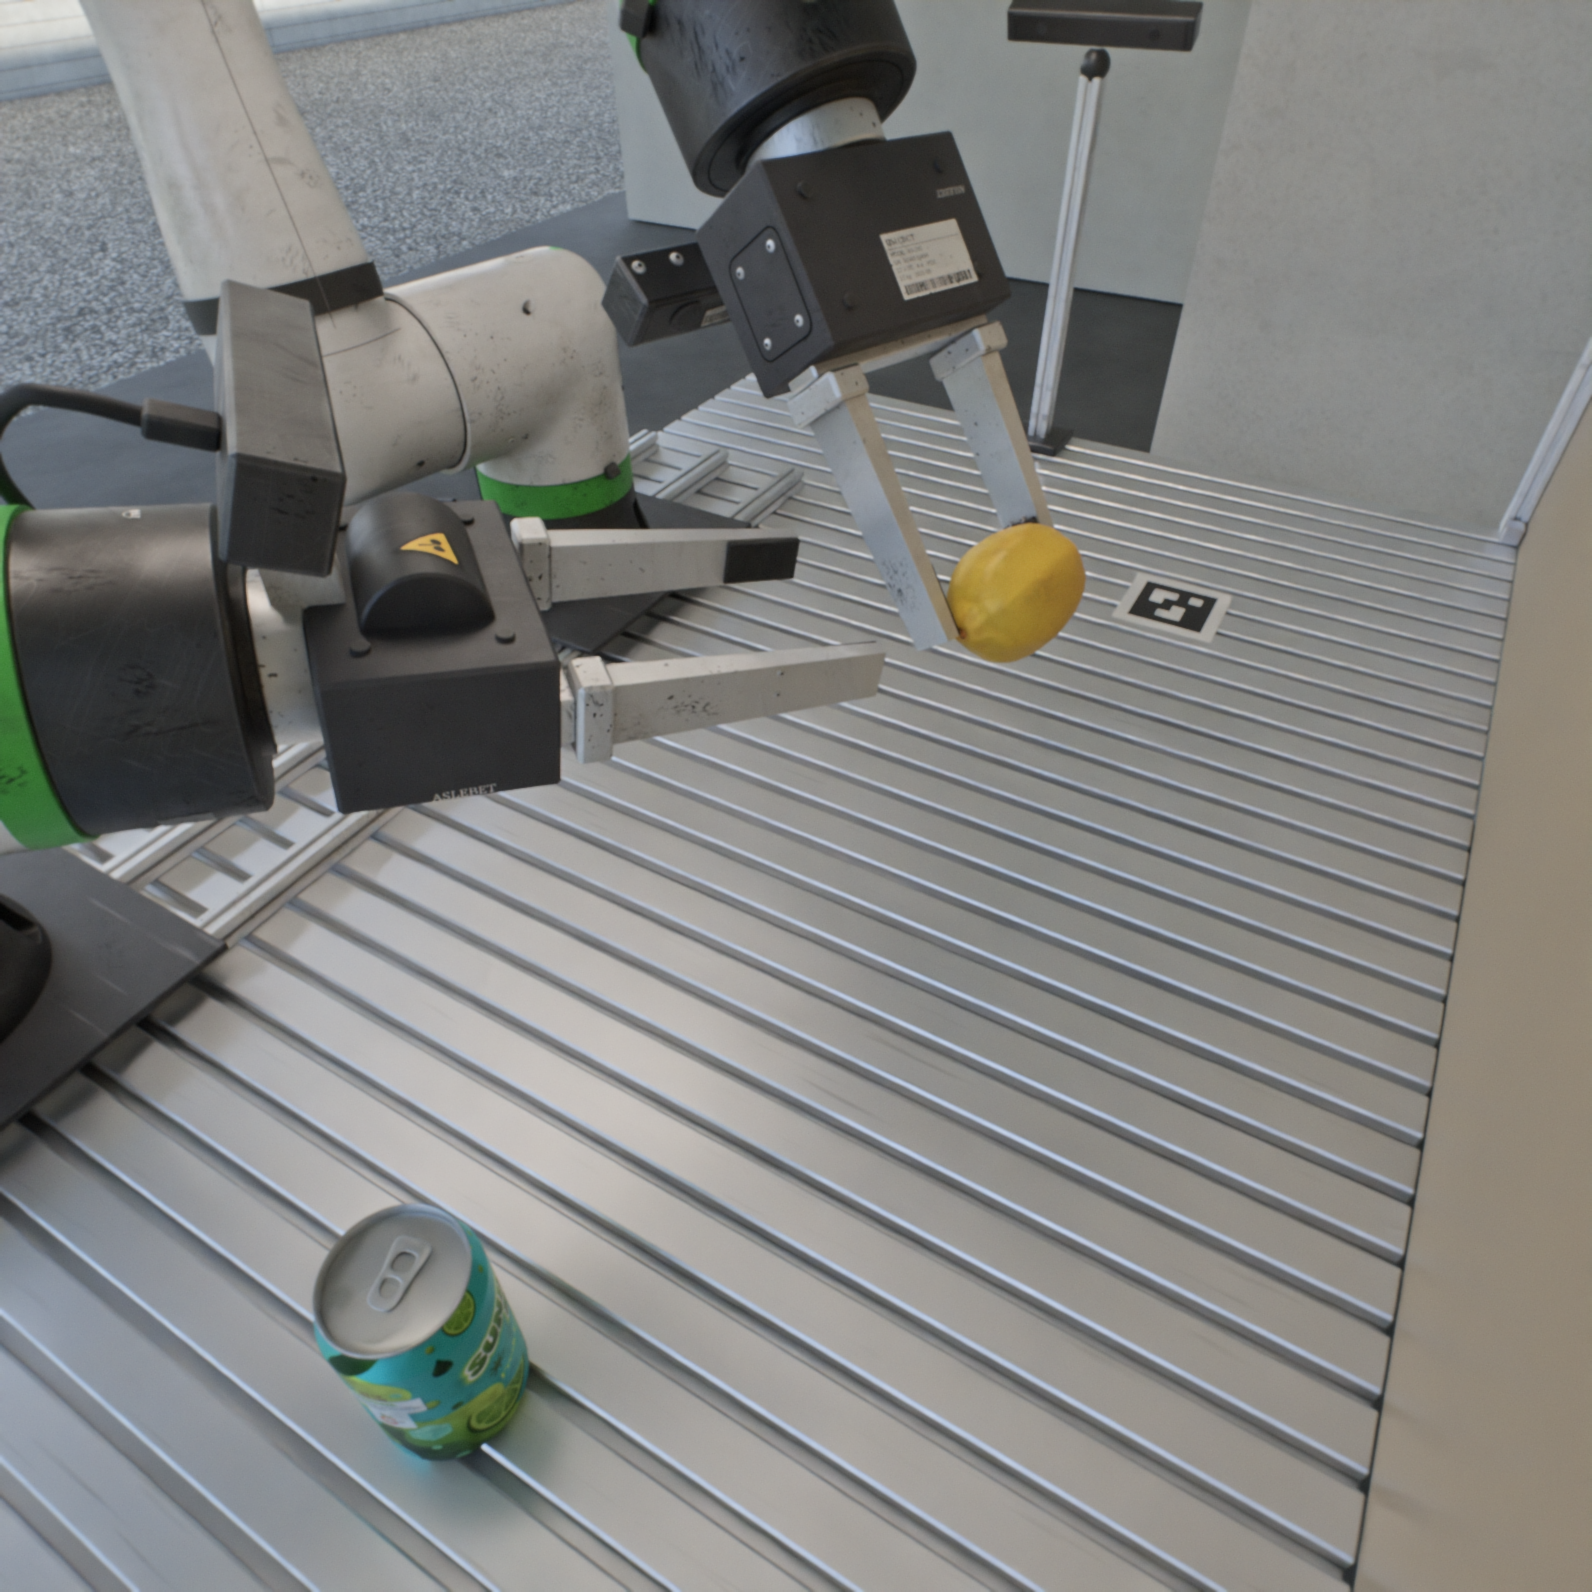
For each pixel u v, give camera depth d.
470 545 0.361
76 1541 0.453
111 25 0.610
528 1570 0.434
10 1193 0.557
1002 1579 0.440
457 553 0.341
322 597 0.332
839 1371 0.500
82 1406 0.492
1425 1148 0.565
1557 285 1.388
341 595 0.334
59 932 0.654
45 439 3.181
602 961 0.667
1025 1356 0.493
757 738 0.829
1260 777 0.791
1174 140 3.662
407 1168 0.565
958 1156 0.567
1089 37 0.958
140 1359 0.495
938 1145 0.572
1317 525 1.072
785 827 0.756
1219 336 1.624
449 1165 0.566
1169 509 1.100
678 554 0.430
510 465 0.876
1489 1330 0.392
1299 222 1.487
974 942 0.676
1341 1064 0.607
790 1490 0.454
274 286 0.672
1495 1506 0.335
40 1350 0.510
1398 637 0.933
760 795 0.780
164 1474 0.471
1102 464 1.179
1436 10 1.290
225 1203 0.551
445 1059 0.629
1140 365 3.538
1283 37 1.376
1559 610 0.745
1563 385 1.449
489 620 0.340
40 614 0.286
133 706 0.295
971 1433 0.469
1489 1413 0.365
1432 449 1.572
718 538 0.433
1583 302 1.386
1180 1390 0.493
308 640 0.321
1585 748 0.555
